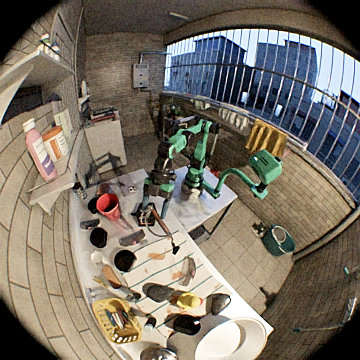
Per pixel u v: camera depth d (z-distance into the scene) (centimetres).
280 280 88.6
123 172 201.0
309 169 83.6
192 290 33.6
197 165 63.2
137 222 52.2
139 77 202.4
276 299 68.0
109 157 184.8
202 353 12.1
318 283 36.3
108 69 161.0
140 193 64.6
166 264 40.4
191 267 40.0
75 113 92.3
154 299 28.1
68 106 68.5
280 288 80.7
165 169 31.0
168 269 39.0
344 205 50.0
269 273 98.3
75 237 38.5
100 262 35.7
